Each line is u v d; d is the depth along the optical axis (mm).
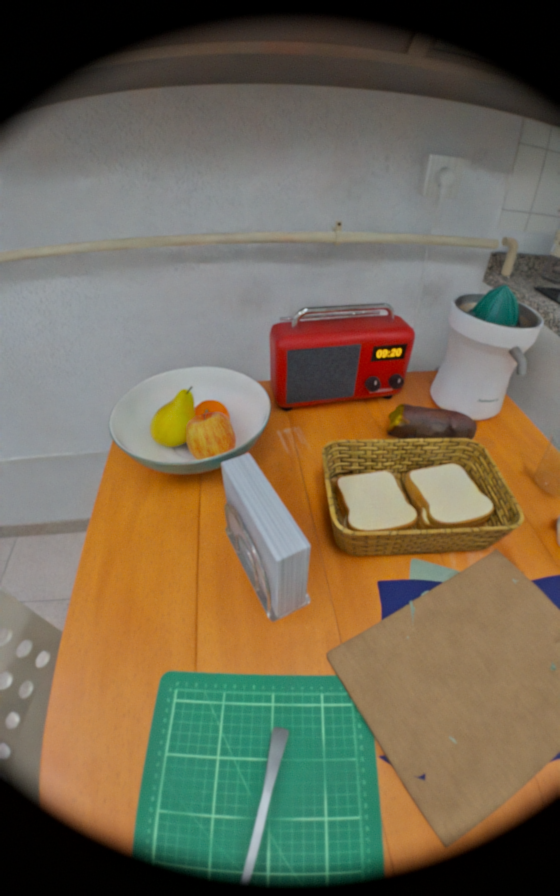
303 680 382
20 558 1281
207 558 491
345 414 725
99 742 331
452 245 828
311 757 330
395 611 443
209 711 357
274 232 765
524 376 840
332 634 423
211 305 899
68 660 388
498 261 901
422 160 738
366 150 719
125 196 713
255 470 433
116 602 442
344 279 904
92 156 652
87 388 995
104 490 572
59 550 1316
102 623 422
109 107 599
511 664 388
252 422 635
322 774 319
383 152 725
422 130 702
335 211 796
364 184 765
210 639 415
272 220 791
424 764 322
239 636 419
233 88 615
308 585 466
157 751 328
